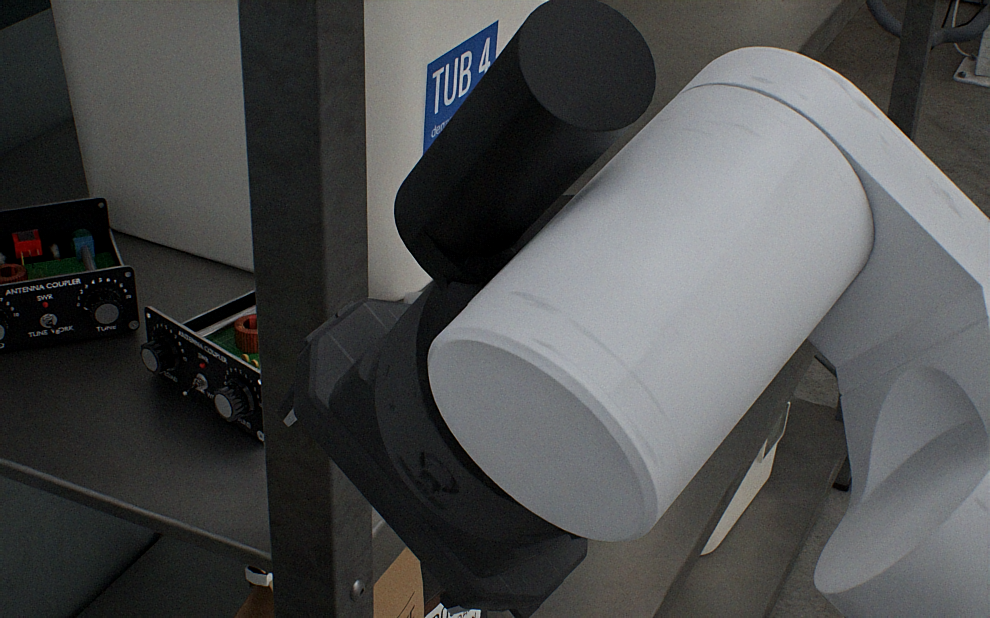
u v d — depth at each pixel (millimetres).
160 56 894
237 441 800
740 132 359
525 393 331
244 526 740
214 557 1387
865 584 355
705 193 348
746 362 343
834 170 361
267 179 614
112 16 896
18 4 1085
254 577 912
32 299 852
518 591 519
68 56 931
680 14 1384
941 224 367
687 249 339
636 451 321
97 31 907
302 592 720
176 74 895
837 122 366
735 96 369
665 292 332
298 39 576
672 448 328
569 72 343
